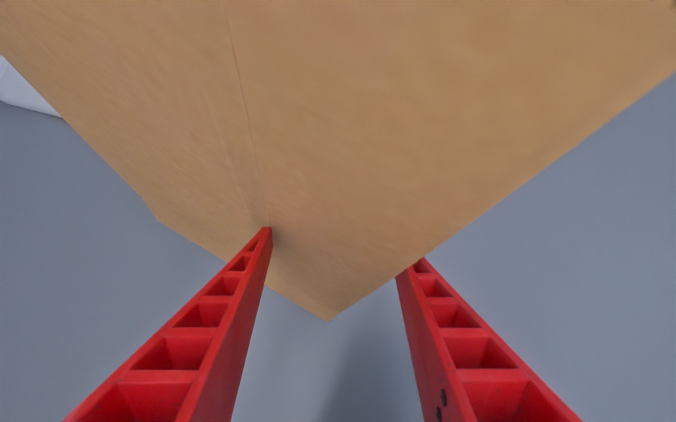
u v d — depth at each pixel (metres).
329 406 0.347
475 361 0.093
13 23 0.104
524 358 0.347
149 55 0.076
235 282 0.111
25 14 0.093
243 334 0.102
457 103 0.050
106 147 0.196
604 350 0.344
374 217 0.095
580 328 0.350
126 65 0.085
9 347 0.382
